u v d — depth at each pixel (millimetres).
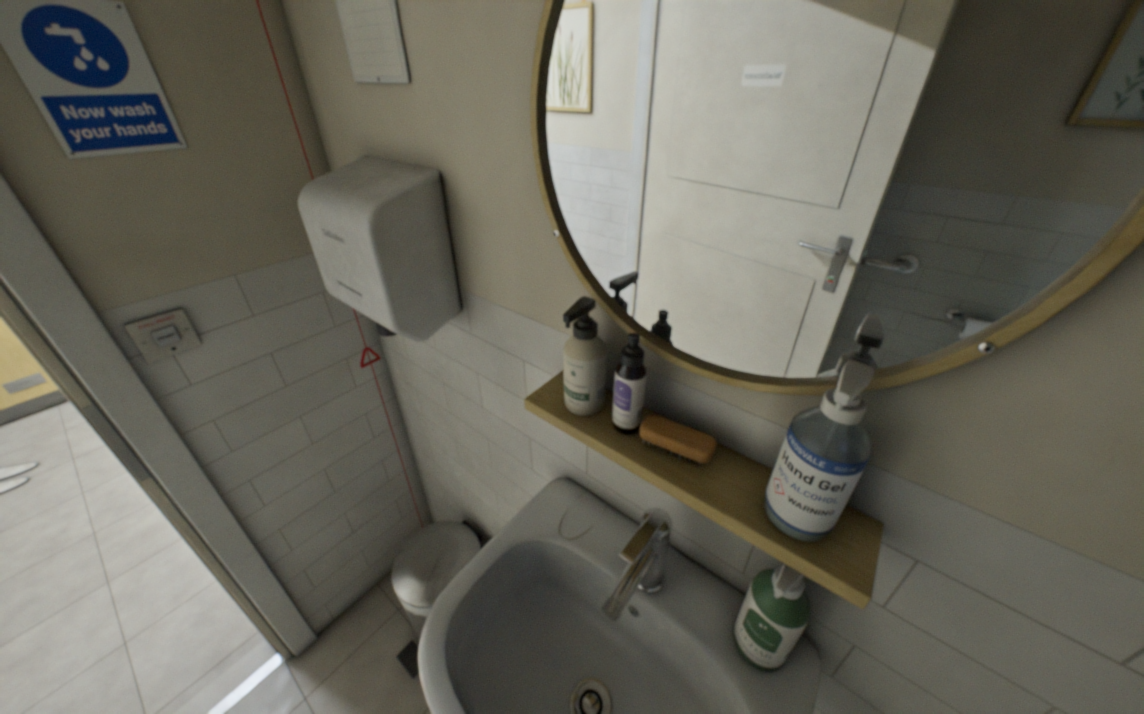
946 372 368
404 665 1246
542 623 737
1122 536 338
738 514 470
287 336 993
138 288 765
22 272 647
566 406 617
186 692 1228
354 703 1205
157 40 689
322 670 1272
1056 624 395
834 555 430
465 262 765
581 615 743
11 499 1791
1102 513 340
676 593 652
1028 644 418
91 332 726
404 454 1400
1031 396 338
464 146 639
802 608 505
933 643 483
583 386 575
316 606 1315
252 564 1091
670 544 723
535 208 599
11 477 1889
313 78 836
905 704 545
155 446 849
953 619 456
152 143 719
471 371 922
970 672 469
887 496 447
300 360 1034
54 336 694
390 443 1339
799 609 504
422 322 763
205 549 999
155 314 795
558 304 652
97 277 721
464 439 1101
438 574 1146
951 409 377
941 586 450
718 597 647
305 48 809
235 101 788
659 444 534
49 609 1421
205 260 828
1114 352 299
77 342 717
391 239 665
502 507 1127
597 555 704
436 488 1424
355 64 718
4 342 2058
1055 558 373
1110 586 356
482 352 858
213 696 1220
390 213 650
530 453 905
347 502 1281
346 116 817
